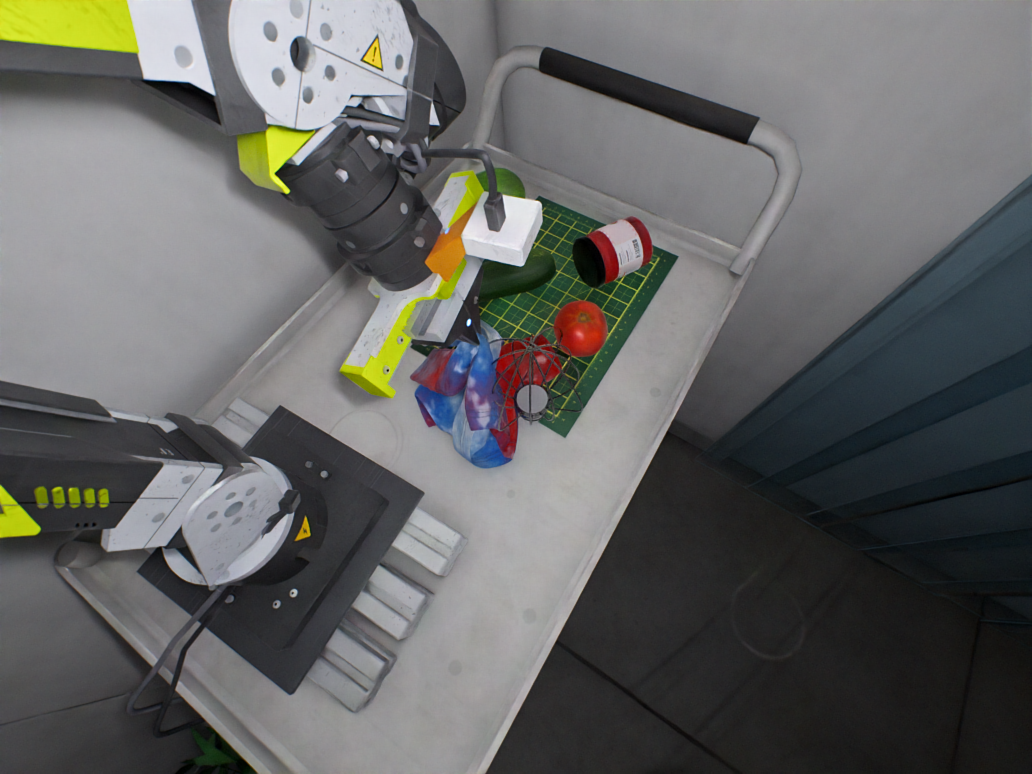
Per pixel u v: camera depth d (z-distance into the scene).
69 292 0.358
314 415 0.504
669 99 0.531
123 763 0.722
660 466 1.297
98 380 0.409
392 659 0.386
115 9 0.127
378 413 0.503
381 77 0.207
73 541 0.427
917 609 1.123
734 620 1.123
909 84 0.444
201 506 0.257
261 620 0.361
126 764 0.730
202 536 0.271
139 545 0.241
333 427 0.497
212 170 0.405
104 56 0.130
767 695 1.054
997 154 0.449
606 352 0.526
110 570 0.438
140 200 0.369
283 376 0.527
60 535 0.449
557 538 0.440
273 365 0.533
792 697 1.051
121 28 0.130
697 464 1.297
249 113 0.172
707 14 0.489
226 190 0.424
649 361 0.523
